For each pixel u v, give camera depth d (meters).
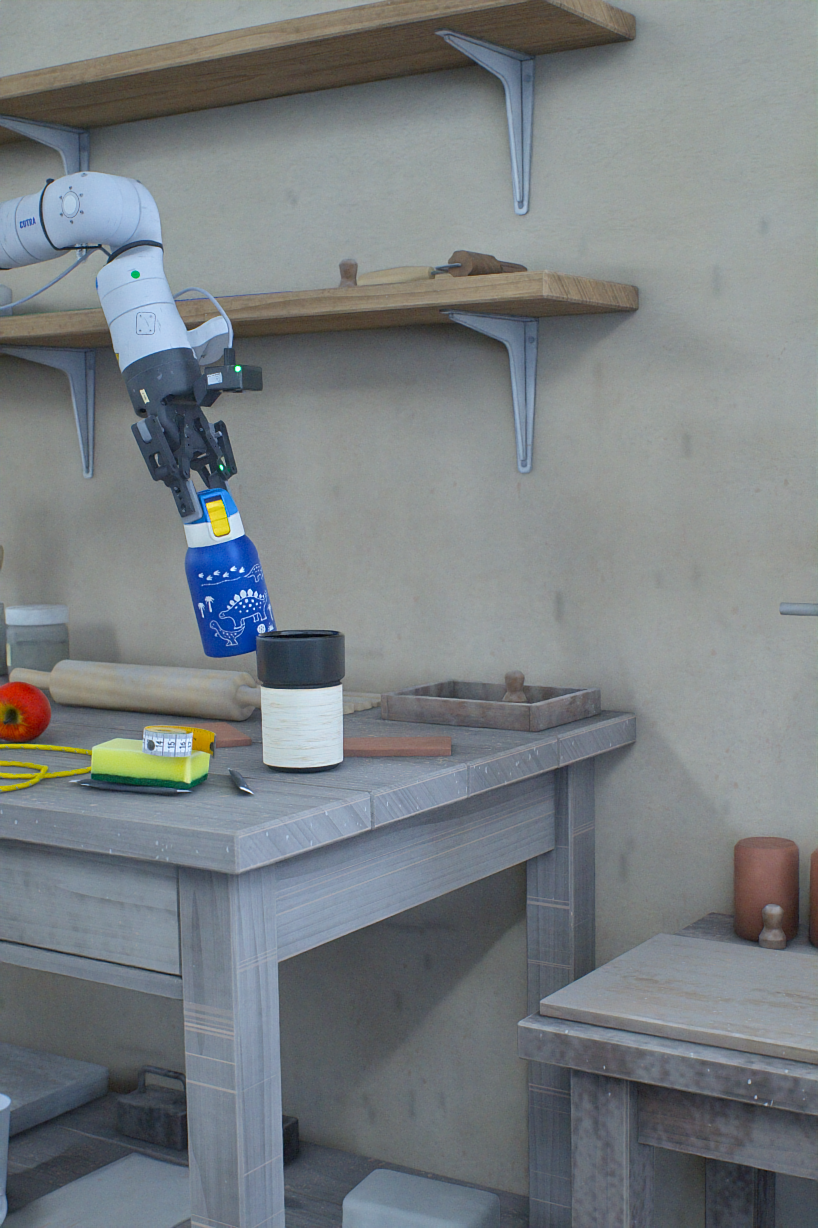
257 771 1.619
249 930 1.428
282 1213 1.479
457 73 2.028
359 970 2.219
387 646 2.152
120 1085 2.474
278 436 2.218
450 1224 1.818
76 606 2.440
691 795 1.941
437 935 2.148
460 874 1.747
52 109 2.211
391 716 1.921
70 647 2.453
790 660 1.863
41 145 2.404
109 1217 1.998
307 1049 2.278
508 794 1.824
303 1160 2.163
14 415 2.476
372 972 2.208
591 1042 1.516
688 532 1.916
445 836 1.720
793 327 1.829
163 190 2.289
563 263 1.973
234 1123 1.428
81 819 1.446
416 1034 2.178
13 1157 2.182
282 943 1.500
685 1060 1.466
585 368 1.969
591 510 1.980
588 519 1.983
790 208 1.819
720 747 1.917
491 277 1.775
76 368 2.373
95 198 1.672
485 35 1.867
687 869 1.951
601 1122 1.557
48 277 2.417
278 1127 1.470
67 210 1.683
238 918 1.415
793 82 1.805
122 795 1.512
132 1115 2.237
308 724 1.593
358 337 2.137
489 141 2.012
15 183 2.438
